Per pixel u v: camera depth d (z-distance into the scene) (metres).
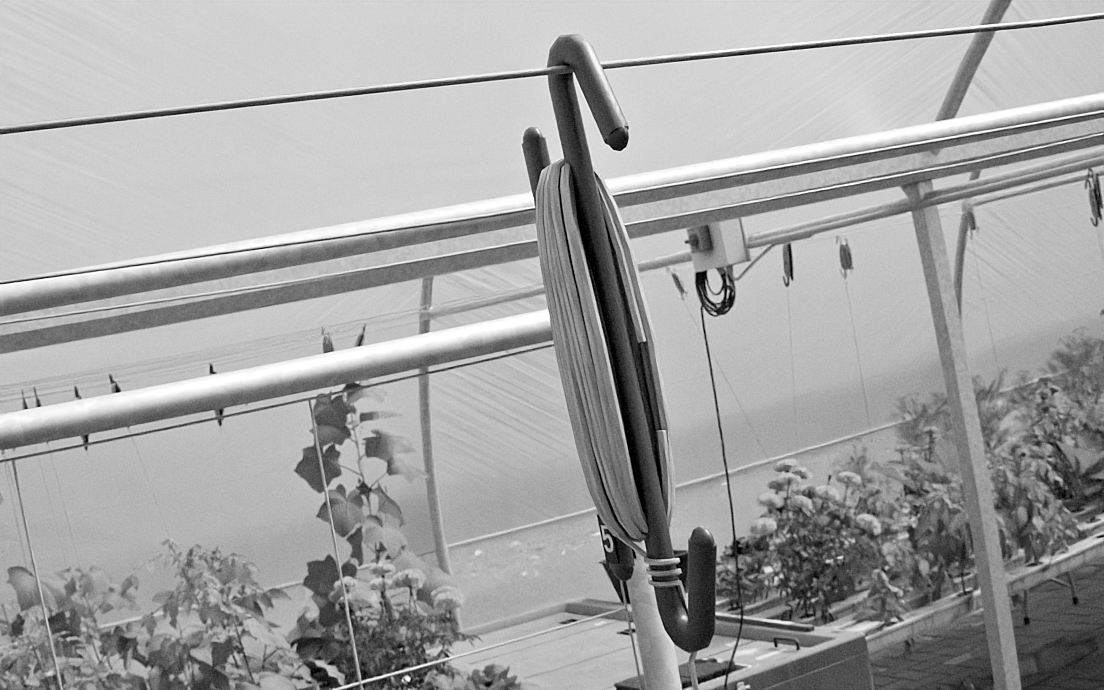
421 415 7.179
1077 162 3.446
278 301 3.336
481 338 1.279
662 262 5.183
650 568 0.497
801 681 4.984
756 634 5.514
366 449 5.921
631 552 0.518
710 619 0.475
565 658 5.885
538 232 0.519
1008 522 5.589
